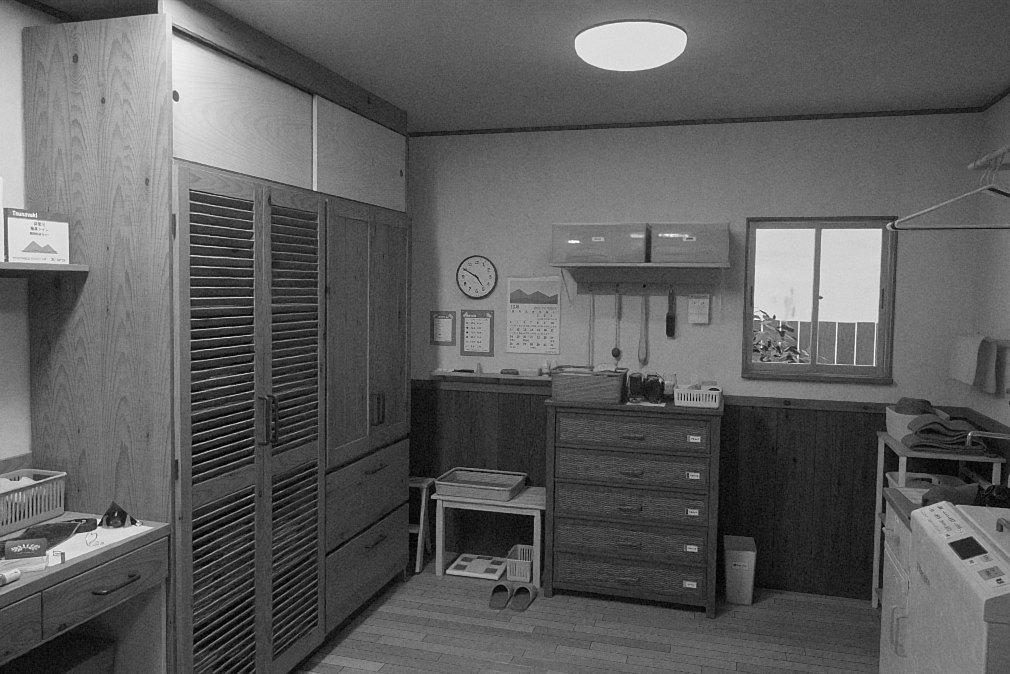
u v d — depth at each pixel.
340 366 3.224
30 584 1.825
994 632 1.370
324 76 3.084
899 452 3.254
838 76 3.121
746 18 2.469
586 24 2.547
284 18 2.530
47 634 1.874
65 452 2.384
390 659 3.164
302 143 2.982
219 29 2.448
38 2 2.406
